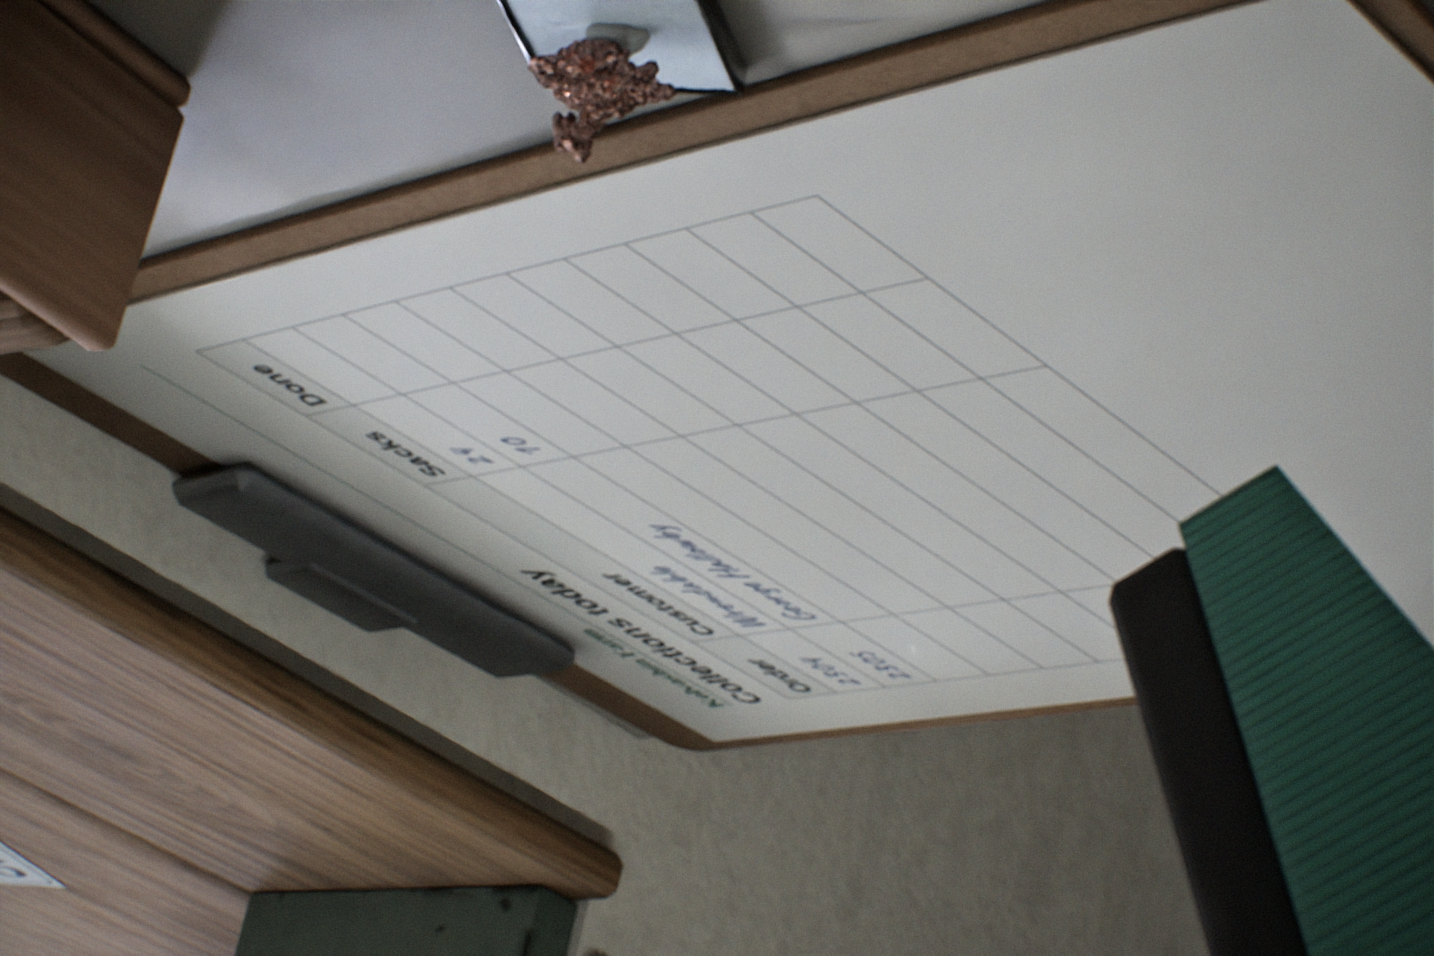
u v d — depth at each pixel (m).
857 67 0.480
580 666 0.734
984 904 0.897
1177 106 0.469
